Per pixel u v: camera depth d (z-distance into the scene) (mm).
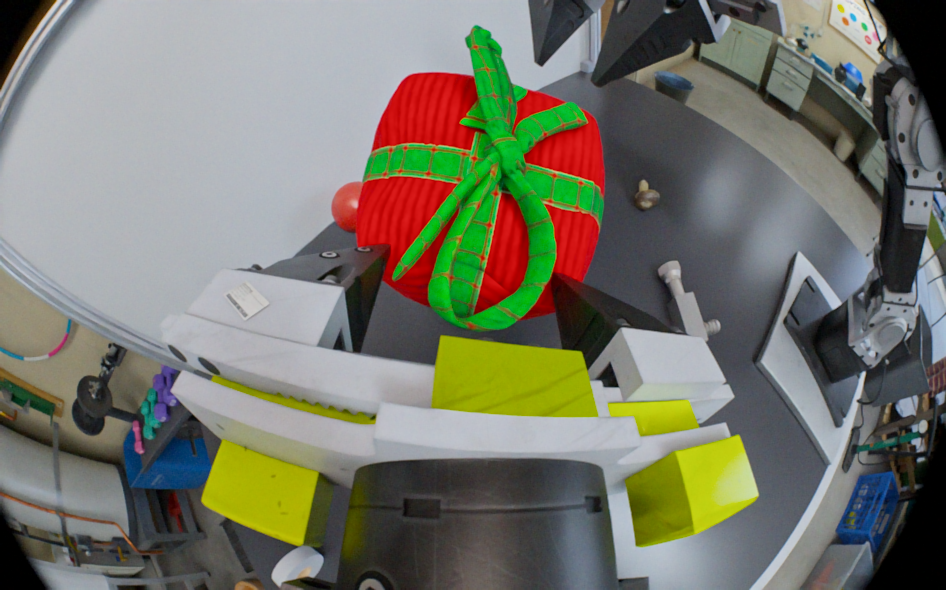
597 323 94
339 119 387
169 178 258
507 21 403
